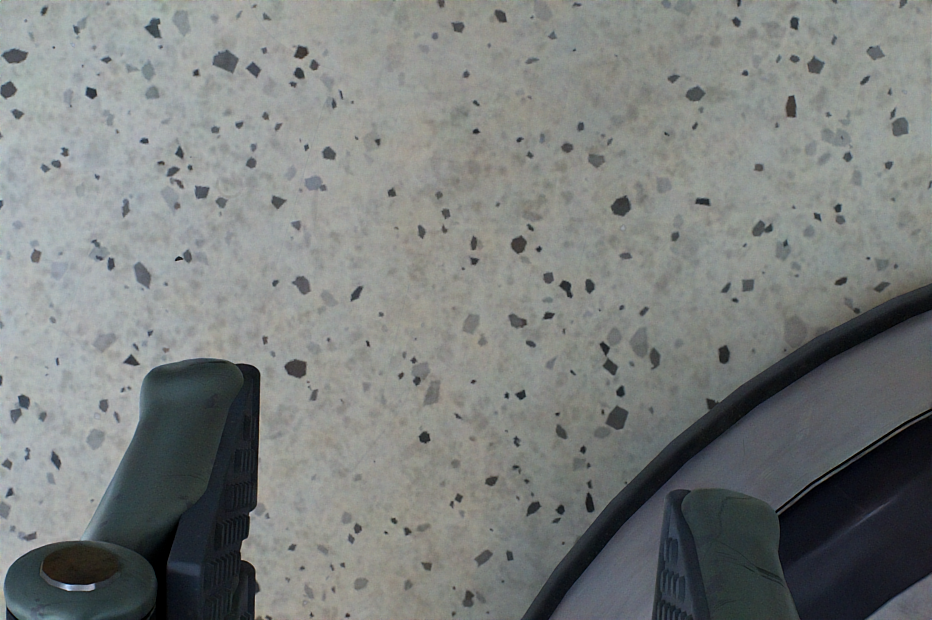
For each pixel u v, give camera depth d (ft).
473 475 2.691
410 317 2.674
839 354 2.365
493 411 2.684
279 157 2.658
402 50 2.645
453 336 2.676
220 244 2.669
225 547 0.809
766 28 2.636
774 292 2.666
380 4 2.640
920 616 1.835
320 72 2.648
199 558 0.762
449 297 2.671
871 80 2.640
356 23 2.642
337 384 2.683
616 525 2.399
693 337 2.672
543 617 2.410
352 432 2.688
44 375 2.687
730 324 2.670
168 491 0.795
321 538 2.701
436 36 2.642
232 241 2.669
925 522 1.831
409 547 2.701
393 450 2.690
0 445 2.696
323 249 2.668
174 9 2.643
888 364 2.188
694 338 2.672
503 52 2.643
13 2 2.645
